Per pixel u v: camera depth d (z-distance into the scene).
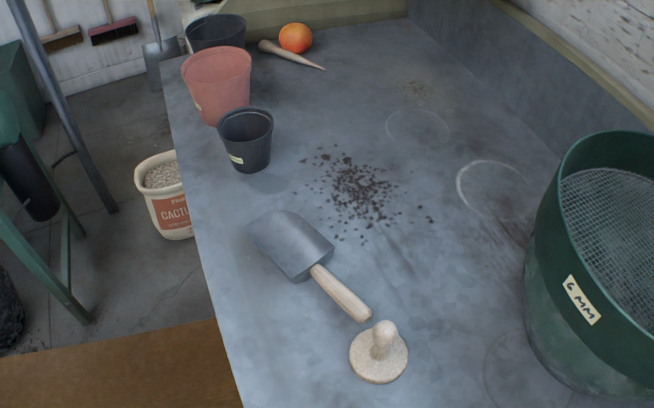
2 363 0.952
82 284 1.620
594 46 0.680
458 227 0.719
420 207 0.746
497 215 0.736
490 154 0.836
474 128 0.887
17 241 1.087
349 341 0.591
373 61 1.050
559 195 0.427
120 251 1.730
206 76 0.892
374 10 1.168
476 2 0.913
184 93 0.966
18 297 1.451
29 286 1.600
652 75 0.583
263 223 0.721
